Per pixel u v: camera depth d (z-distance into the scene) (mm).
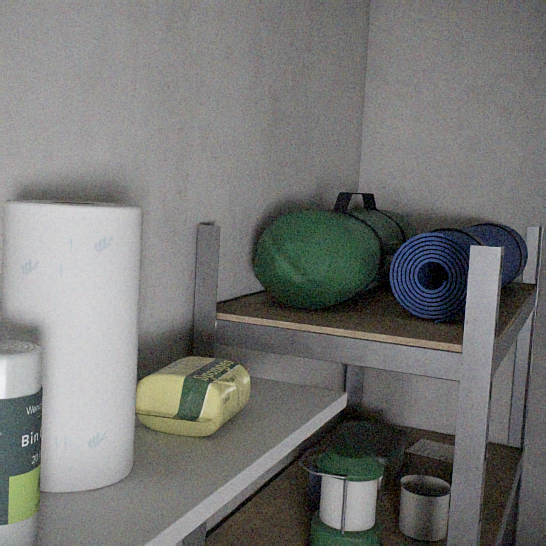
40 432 488
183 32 981
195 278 1069
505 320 1089
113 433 599
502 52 1602
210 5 1041
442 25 1653
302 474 1413
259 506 1262
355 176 1730
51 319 569
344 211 1196
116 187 875
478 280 876
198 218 1062
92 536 516
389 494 1339
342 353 958
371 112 1736
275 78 1266
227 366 783
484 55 1618
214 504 601
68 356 573
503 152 1614
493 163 1624
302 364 1511
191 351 1077
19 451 469
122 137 877
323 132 1506
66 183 792
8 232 583
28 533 482
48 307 569
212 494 597
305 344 980
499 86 1609
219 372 758
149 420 733
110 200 866
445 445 1616
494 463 1522
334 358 964
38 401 481
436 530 1161
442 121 1666
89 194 829
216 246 1027
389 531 1192
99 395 586
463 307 1070
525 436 1608
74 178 803
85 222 566
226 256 1154
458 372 895
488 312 873
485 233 1228
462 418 894
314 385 1591
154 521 544
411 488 1227
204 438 727
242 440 727
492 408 1657
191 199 1039
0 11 686
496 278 867
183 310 1045
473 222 1650
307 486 1357
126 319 599
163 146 961
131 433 624
